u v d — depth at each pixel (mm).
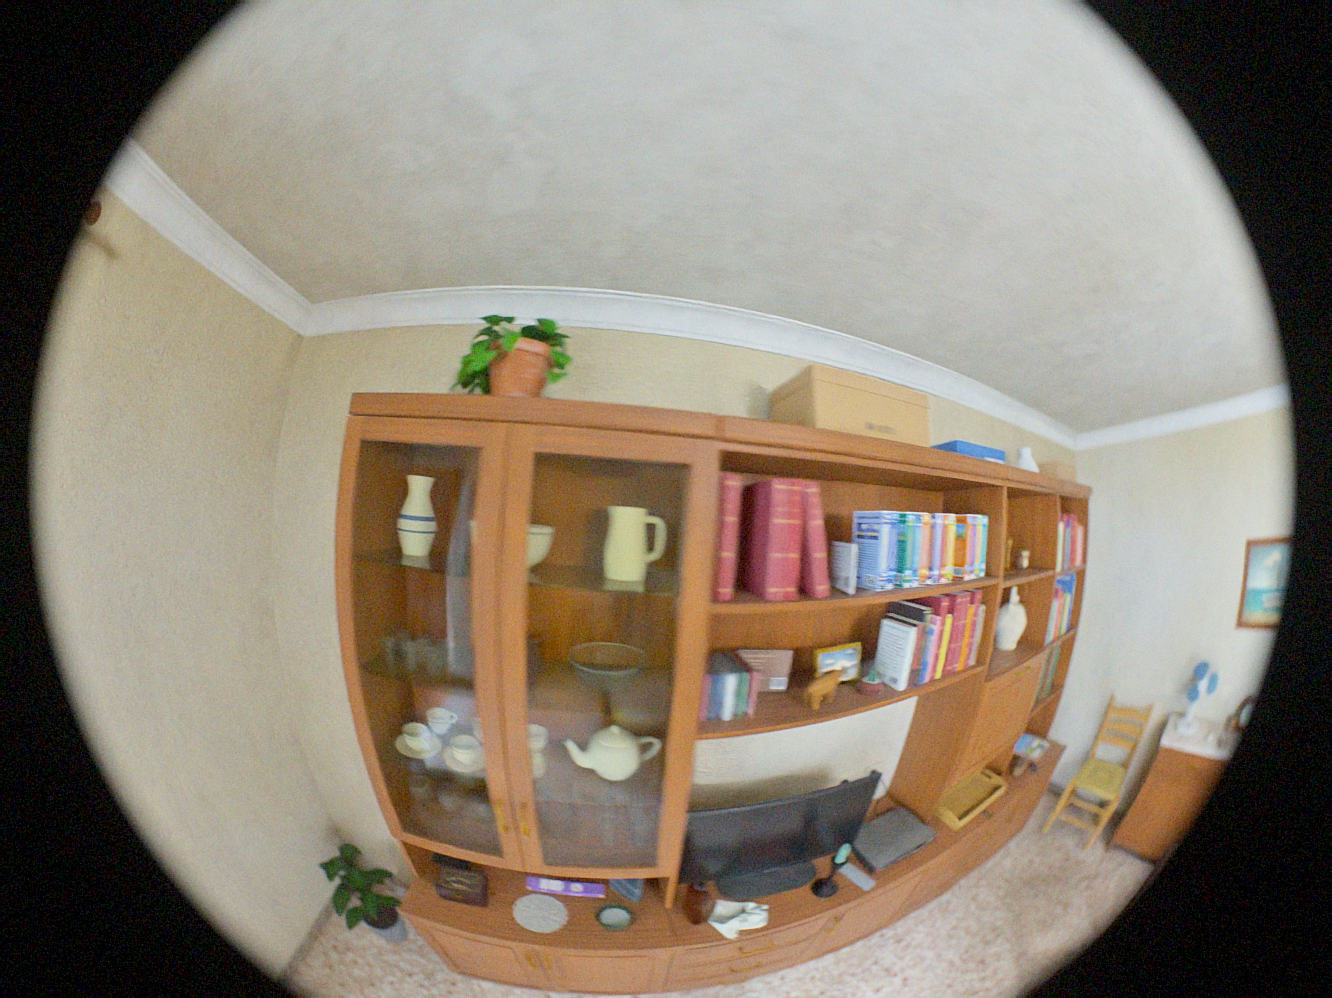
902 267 657
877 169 413
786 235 652
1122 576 914
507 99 327
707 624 672
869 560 837
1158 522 677
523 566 615
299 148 242
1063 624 928
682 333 1031
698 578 658
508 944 349
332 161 318
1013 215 362
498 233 670
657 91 339
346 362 875
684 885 669
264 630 669
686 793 608
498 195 550
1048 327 627
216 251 313
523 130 398
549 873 528
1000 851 625
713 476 680
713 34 229
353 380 876
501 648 593
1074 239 307
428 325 930
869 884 524
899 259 634
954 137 277
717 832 688
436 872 517
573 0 167
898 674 782
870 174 430
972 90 173
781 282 829
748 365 1060
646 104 365
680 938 441
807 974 382
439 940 305
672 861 578
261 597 685
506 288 894
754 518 849
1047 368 834
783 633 988
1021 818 640
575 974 348
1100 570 1107
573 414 651
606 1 175
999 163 273
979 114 207
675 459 672
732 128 402
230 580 548
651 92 341
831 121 345
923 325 872
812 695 812
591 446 653
